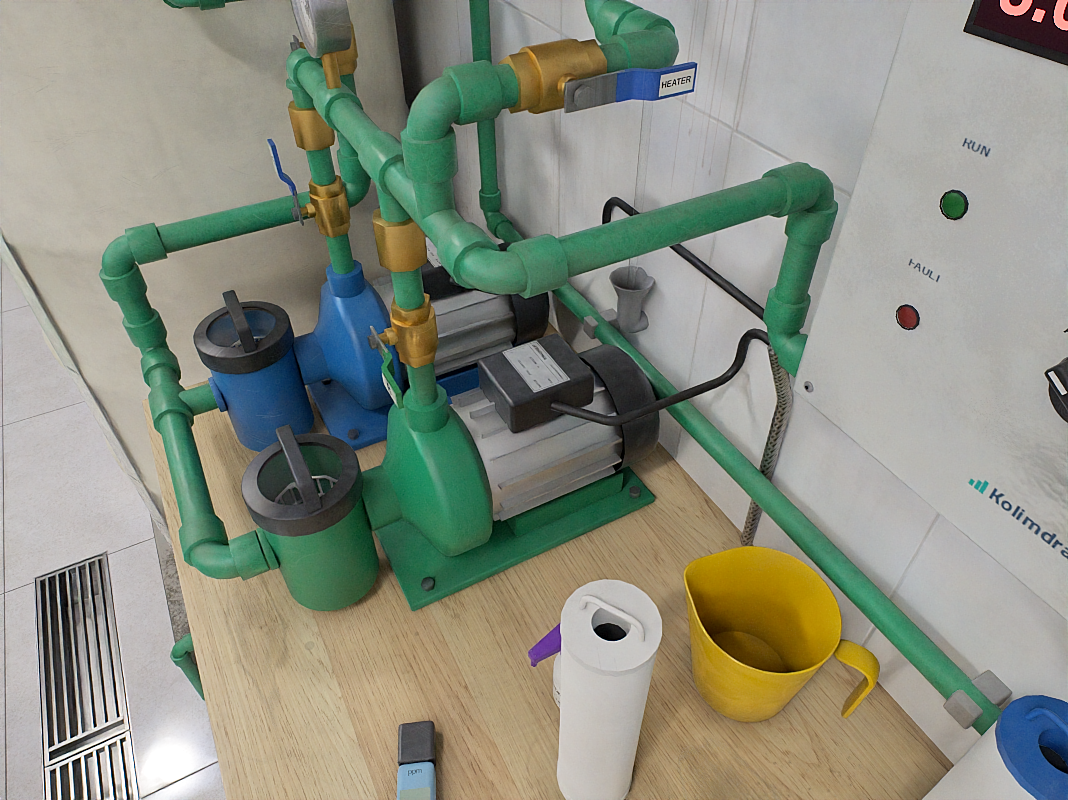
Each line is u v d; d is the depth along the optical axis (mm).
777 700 636
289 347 845
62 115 879
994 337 350
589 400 751
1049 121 298
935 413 395
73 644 1595
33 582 1708
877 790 639
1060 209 305
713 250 716
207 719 1472
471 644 742
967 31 312
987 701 562
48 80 851
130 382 1180
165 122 905
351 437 931
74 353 1190
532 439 742
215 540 707
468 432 723
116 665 1702
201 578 801
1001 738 424
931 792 516
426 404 684
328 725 683
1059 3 279
